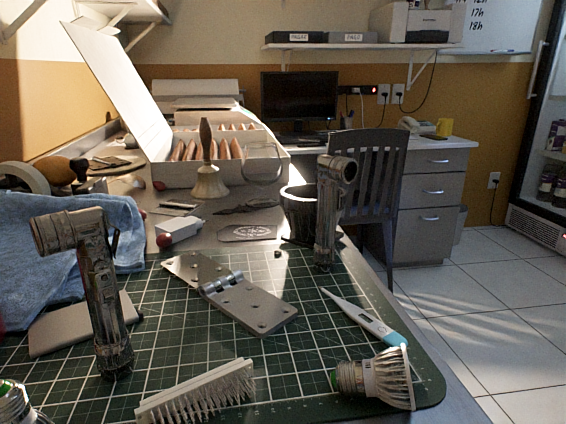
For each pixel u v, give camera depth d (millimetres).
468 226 2789
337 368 295
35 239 265
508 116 2521
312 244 534
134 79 1018
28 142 900
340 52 2204
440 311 1832
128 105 835
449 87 2384
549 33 2291
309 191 587
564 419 1275
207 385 294
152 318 392
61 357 340
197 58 2095
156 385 309
